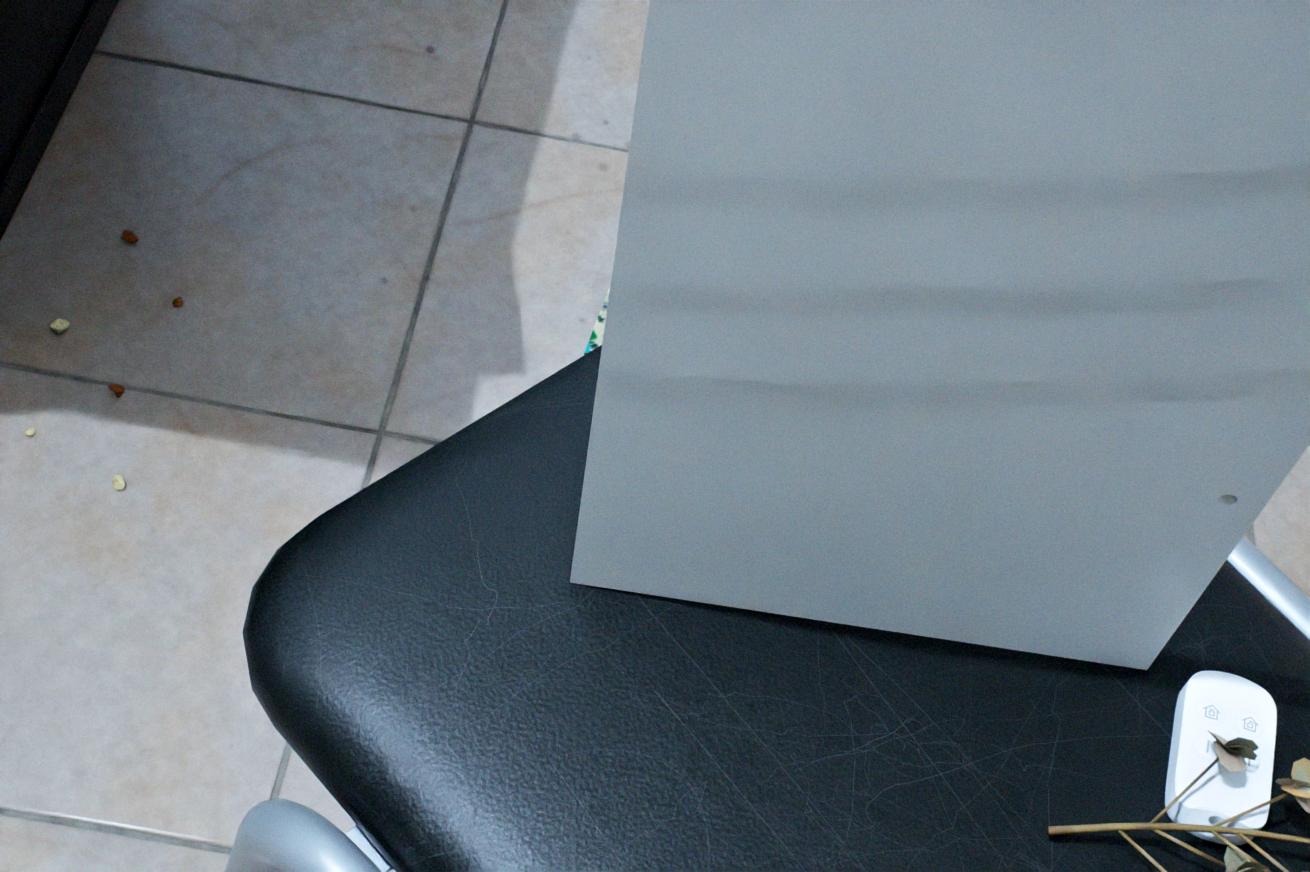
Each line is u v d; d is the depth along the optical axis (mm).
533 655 600
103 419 1182
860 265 470
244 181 1321
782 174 445
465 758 576
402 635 600
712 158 443
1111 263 459
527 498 639
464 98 1400
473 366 1246
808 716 599
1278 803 602
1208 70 404
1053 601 596
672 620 615
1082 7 393
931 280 472
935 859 575
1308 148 420
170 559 1126
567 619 610
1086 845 584
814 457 543
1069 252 458
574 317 1283
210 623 1103
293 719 590
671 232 467
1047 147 429
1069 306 475
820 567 594
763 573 601
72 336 1218
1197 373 492
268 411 1204
